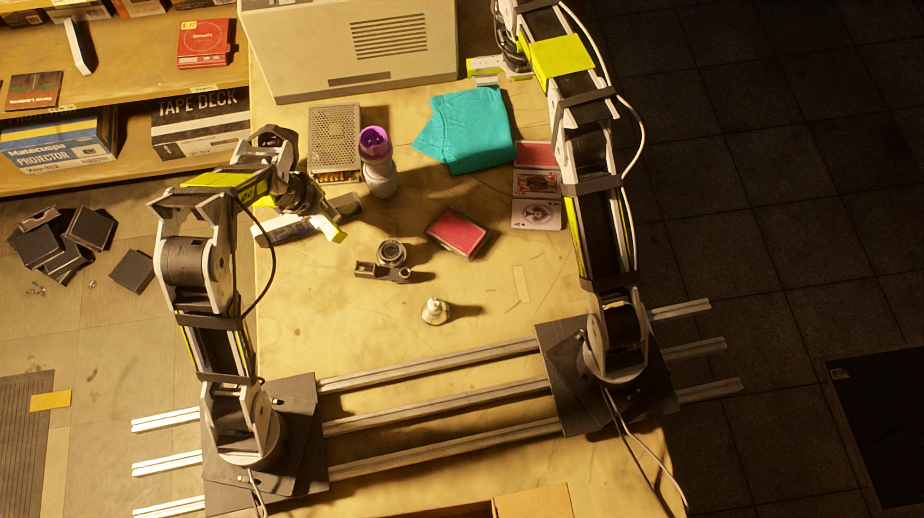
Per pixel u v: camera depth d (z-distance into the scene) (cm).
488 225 122.4
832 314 209.5
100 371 209.2
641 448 105.3
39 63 196.6
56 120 216.5
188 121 220.8
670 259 218.9
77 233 218.1
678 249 220.3
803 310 210.3
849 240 219.8
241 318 81.1
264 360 113.1
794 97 244.0
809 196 227.0
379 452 106.3
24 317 217.6
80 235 218.7
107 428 201.7
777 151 234.7
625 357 98.0
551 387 107.0
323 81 130.6
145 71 194.1
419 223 123.1
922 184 227.5
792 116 240.6
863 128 237.6
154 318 216.0
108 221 227.1
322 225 110.3
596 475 103.8
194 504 102.2
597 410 103.8
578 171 94.9
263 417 94.5
